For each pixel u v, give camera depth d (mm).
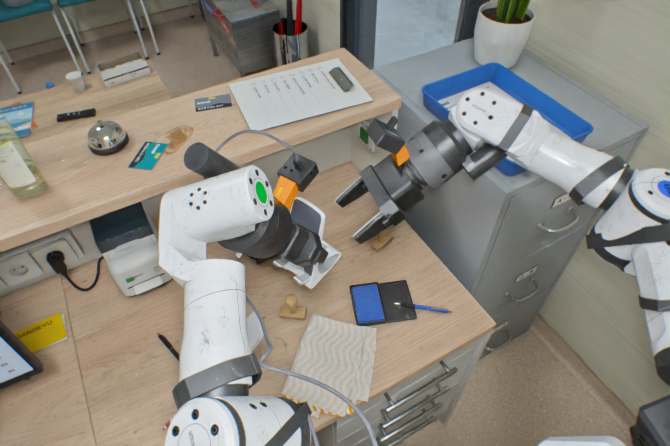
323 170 1458
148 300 1157
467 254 1212
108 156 998
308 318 1117
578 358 1735
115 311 1138
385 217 719
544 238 1281
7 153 836
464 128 676
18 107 2206
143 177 952
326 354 1046
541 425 1652
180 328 1105
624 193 595
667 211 548
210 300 476
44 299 1163
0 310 1144
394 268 1208
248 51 2823
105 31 3585
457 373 1304
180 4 3729
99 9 3466
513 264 1296
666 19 1039
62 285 1192
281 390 1003
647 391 1500
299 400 982
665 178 575
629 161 1257
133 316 1128
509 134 640
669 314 516
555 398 1714
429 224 1330
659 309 518
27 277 1131
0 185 945
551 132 660
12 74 3279
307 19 2717
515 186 1001
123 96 2263
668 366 499
